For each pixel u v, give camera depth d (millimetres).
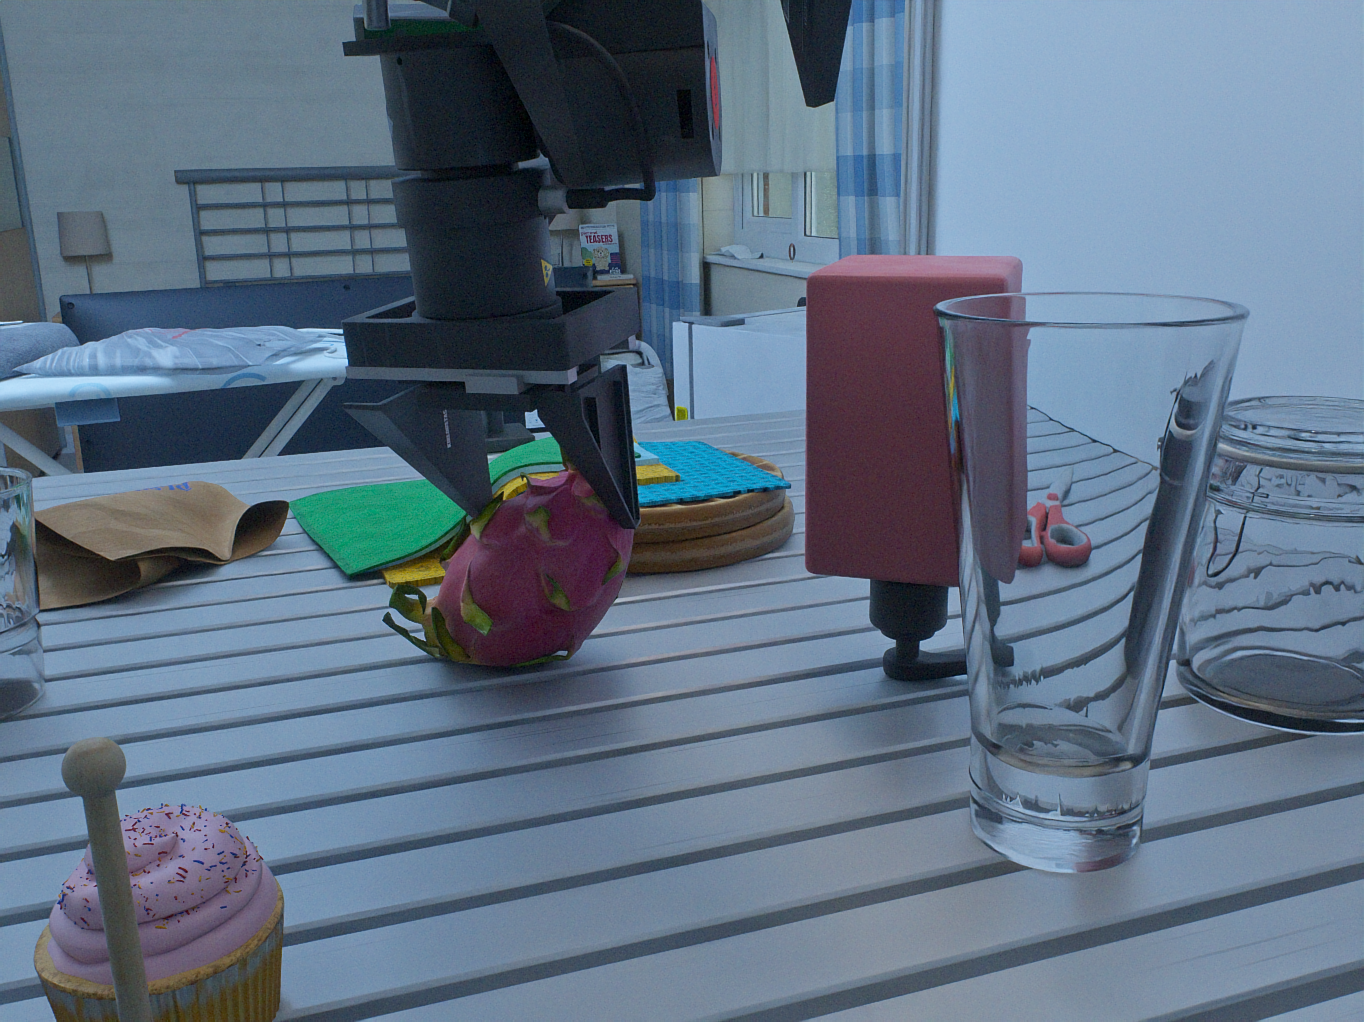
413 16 939
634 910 383
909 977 353
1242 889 388
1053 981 345
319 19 5199
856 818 437
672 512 690
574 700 537
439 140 451
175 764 487
